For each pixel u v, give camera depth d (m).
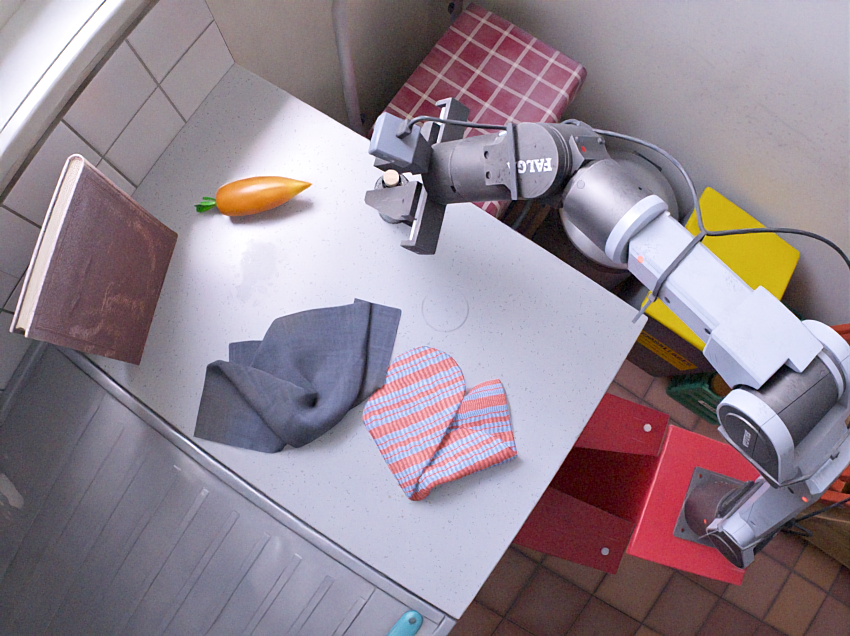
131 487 0.696
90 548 0.680
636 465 0.940
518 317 0.732
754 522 0.559
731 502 0.649
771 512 0.507
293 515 0.696
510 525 0.693
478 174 0.537
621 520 1.551
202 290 0.730
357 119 0.986
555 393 0.718
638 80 1.128
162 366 0.715
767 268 1.205
